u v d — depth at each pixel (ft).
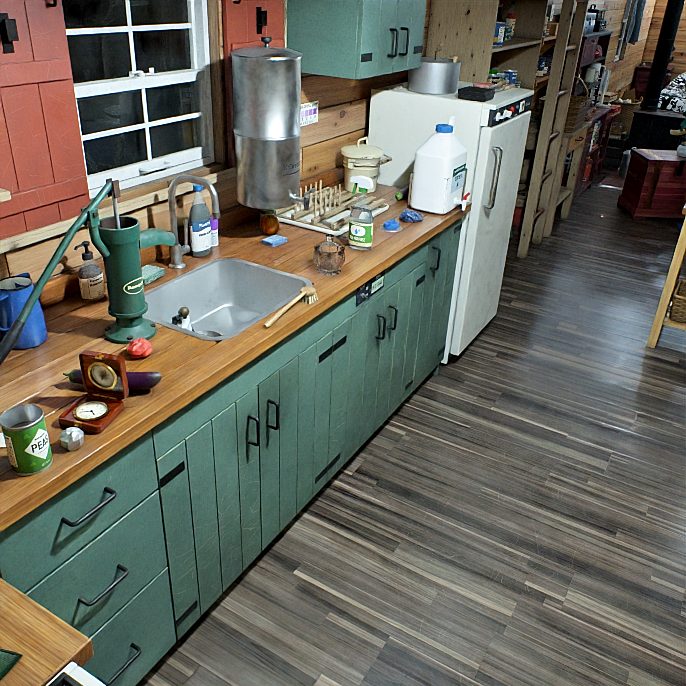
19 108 5.313
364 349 7.921
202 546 6.008
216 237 7.581
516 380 10.941
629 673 6.367
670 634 6.772
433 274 9.265
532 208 15.103
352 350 7.632
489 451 9.265
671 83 29.399
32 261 5.901
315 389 7.097
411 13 8.447
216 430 5.677
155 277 6.703
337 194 9.124
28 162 5.513
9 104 5.232
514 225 17.799
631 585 7.303
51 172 5.727
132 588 5.275
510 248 16.308
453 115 9.368
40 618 3.226
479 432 9.643
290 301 6.200
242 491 6.354
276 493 6.985
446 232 9.243
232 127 7.588
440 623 6.767
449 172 8.666
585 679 6.293
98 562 4.832
